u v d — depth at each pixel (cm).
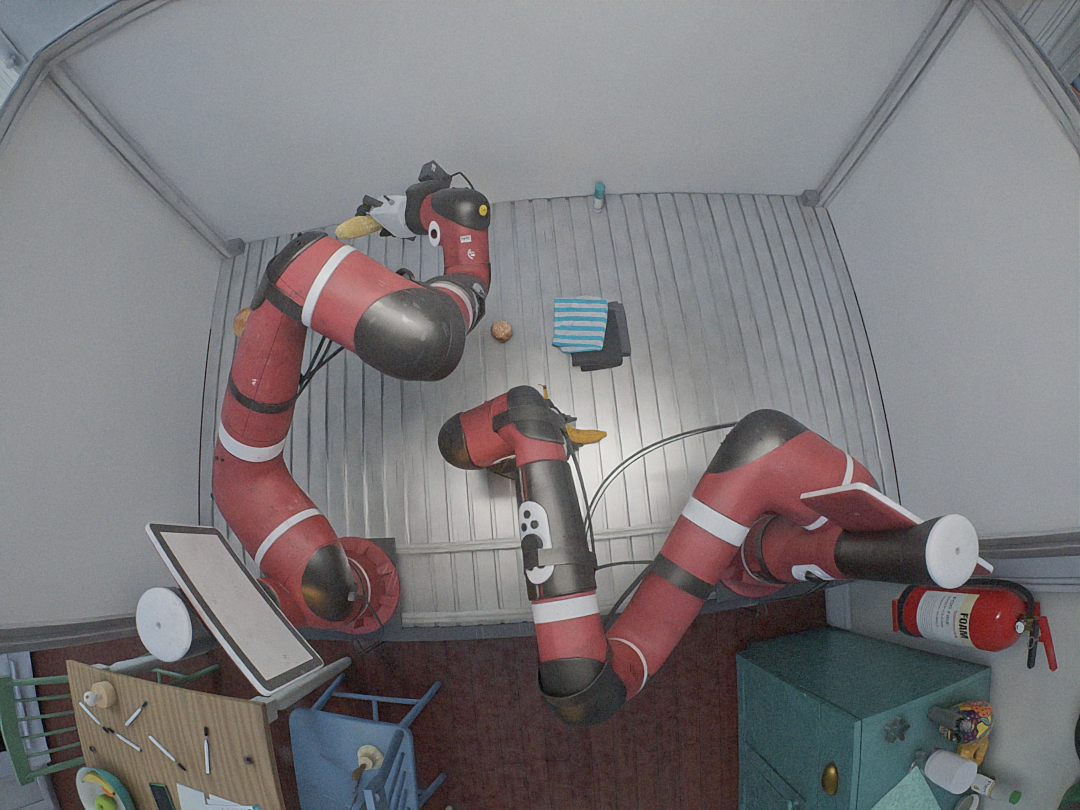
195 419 108.7
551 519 66.0
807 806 98.7
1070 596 65.4
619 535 103.5
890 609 134.8
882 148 95.8
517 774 160.7
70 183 62.9
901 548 48.6
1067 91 40.8
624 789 158.8
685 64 83.4
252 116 81.7
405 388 113.1
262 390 58.0
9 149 45.5
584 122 99.2
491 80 85.3
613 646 68.9
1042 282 58.7
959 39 60.8
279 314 51.3
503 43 76.8
